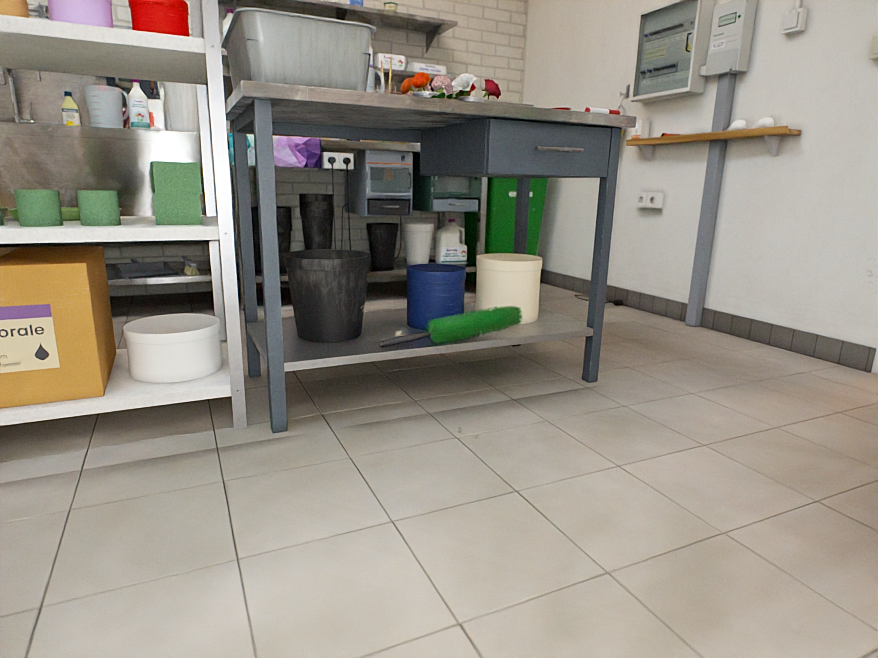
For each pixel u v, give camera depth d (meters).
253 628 0.869
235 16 1.370
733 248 2.667
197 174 1.457
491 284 1.980
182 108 2.713
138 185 2.644
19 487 1.251
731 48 2.508
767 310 2.540
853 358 2.224
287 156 2.882
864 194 2.145
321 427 1.590
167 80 1.702
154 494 1.237
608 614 0.913
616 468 1.391
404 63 3.706
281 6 3.212
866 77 2.105
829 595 0.966
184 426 1.579
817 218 2.308
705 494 1.280
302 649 0.832
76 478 1.293
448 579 0.986
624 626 0.889
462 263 3.626
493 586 0.971
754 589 0.977
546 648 0.843
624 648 0.846
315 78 1.429
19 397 1.360
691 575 1.009
